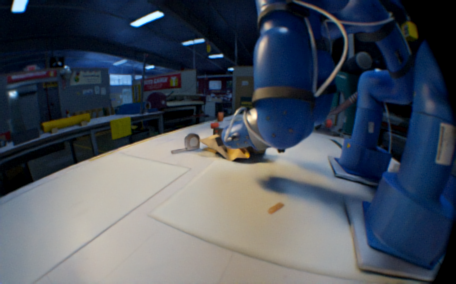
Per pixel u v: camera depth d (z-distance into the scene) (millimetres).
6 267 100
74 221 207
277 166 401
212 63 10961
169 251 175
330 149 569
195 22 4621
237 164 415
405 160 108
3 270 94
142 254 169
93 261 150
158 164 419
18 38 2552
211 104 9942
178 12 3775
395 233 102
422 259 62
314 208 233
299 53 144
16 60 3916
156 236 197
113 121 1670
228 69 12470
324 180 322
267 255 163
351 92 870
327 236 174
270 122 191
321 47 209
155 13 3444
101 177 349
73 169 395
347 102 675
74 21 3385
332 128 1270
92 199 265
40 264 125
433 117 57
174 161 440
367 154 281
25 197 248
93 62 8548
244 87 4731
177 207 254
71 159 3053
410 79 124
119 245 178
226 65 11269
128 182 329
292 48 144
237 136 265
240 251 172
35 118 6619
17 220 181
